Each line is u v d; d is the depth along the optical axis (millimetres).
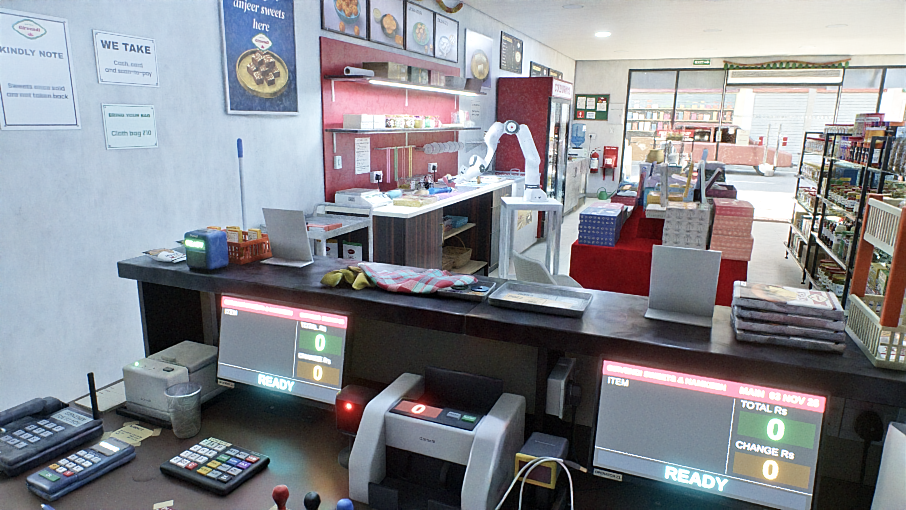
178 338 1704
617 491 1127
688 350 1002
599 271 3606
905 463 845
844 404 1119
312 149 3782
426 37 5110
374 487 1046
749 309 1032
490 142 4700
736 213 3283
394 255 3842
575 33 7741
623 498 1107
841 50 8956
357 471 1058
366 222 3573
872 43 8142
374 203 3876
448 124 5220
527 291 1306
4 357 2171
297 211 1480
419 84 4406
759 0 5467
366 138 4347
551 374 1197
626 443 1039
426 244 4106
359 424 1161
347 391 1181
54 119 2243
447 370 1207
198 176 2933
